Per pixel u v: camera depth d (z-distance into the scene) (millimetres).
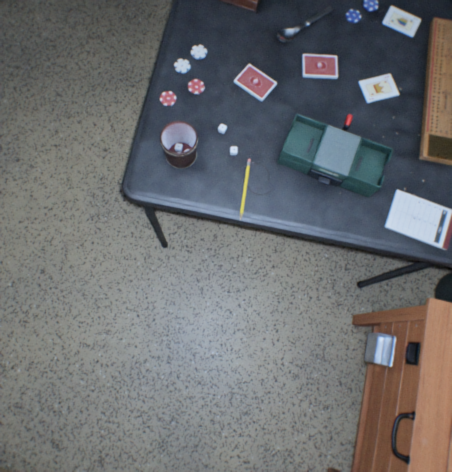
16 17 1920
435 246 1011
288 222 1009
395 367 1218
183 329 1631
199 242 1714
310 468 1537
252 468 1528
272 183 1030
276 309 1665
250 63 1105
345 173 1000
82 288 1650
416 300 1699
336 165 1035
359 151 1005
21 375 1566
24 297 1632
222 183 1024
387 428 1176
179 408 1564
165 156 1025
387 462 1130
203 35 1118
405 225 1013
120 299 1647
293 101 1085
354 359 1634
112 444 1525
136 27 1936
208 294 1667
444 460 1000
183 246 1707
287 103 1083
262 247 1721
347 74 1111
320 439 1561
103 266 1674
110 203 1735
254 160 1042
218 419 1561
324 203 1024
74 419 1539
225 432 1552
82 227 1707
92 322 1622
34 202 1722
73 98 1838
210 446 1539
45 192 1734
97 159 1778
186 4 1139
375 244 1009
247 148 1048
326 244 1736
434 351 1058
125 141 1802
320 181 999
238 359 1614
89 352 1596
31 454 1506
